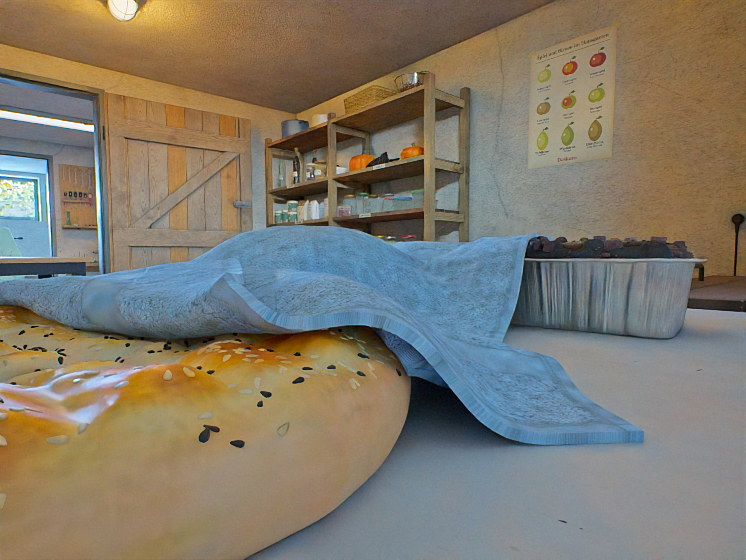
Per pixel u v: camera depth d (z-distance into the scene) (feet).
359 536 0.340
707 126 5.847
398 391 0.462
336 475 0.331
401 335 0.457
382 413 0.409
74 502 0.238
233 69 9.881
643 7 6.332
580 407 0.583
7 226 21.387
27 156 15.796
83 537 0.236
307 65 9.689
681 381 0.751
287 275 0.678
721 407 0.623
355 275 1.199
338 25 8.009
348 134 10.247
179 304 0.520
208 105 11.356
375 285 1.205
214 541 0.277
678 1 6.021
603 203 6.848
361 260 1.249
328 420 0.340
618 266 1.143
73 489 0.241
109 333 0.704
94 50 8.943
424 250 1.890
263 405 0.330
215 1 7.238
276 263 1.190
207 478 0.277
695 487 0.410
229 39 8.511
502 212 8.153
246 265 1.187
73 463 0.249
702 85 5.867
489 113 8.263
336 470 0.331
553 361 0.711
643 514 0.367
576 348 1.017
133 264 10.221
